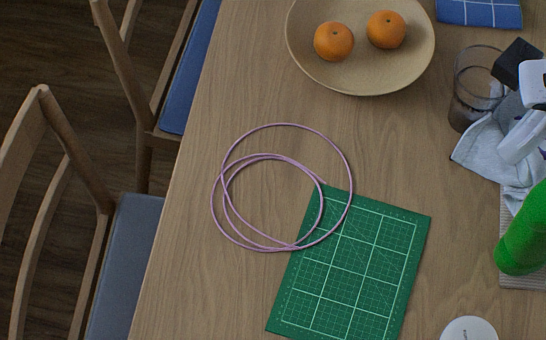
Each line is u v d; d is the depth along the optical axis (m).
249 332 1.216
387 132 1.375
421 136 1.374
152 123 1.697
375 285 1.253
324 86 1.410
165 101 1.724
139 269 1.531
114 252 1.548
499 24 1.475
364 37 1.455
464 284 1.260
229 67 1.421
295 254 1.271
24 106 1.281
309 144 1.360
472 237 1.296
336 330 1.220
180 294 1.239
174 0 2.363
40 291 1.964
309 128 1.369
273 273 1.259
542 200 1.100
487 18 1.477
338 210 1.306
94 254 1.584
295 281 1.252
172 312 1.226
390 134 1.373
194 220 1.293
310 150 1.355
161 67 2.259
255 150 1.351
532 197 1.115
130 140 2.156
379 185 1.331
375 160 1.351
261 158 1.342
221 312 1.229
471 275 1.267
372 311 1.234
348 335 1.217
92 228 2.043
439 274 1.266
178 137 1.687
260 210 1.305
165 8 2.349
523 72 1.172
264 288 1.248
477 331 1.166
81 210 2.063
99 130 2.166
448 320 1.234
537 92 1.159
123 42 1.572
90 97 2.210
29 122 1.297
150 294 1.237
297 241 1.277
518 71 1.223
